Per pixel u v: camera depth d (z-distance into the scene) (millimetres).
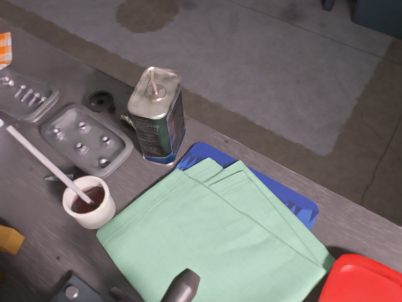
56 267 399
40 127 510
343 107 1667
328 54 1867
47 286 388
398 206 1386
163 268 385
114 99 536
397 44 1897
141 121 395
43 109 510
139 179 459
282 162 1509
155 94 400
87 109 506
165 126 400
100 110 504
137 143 491
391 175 1463
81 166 454
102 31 2015
